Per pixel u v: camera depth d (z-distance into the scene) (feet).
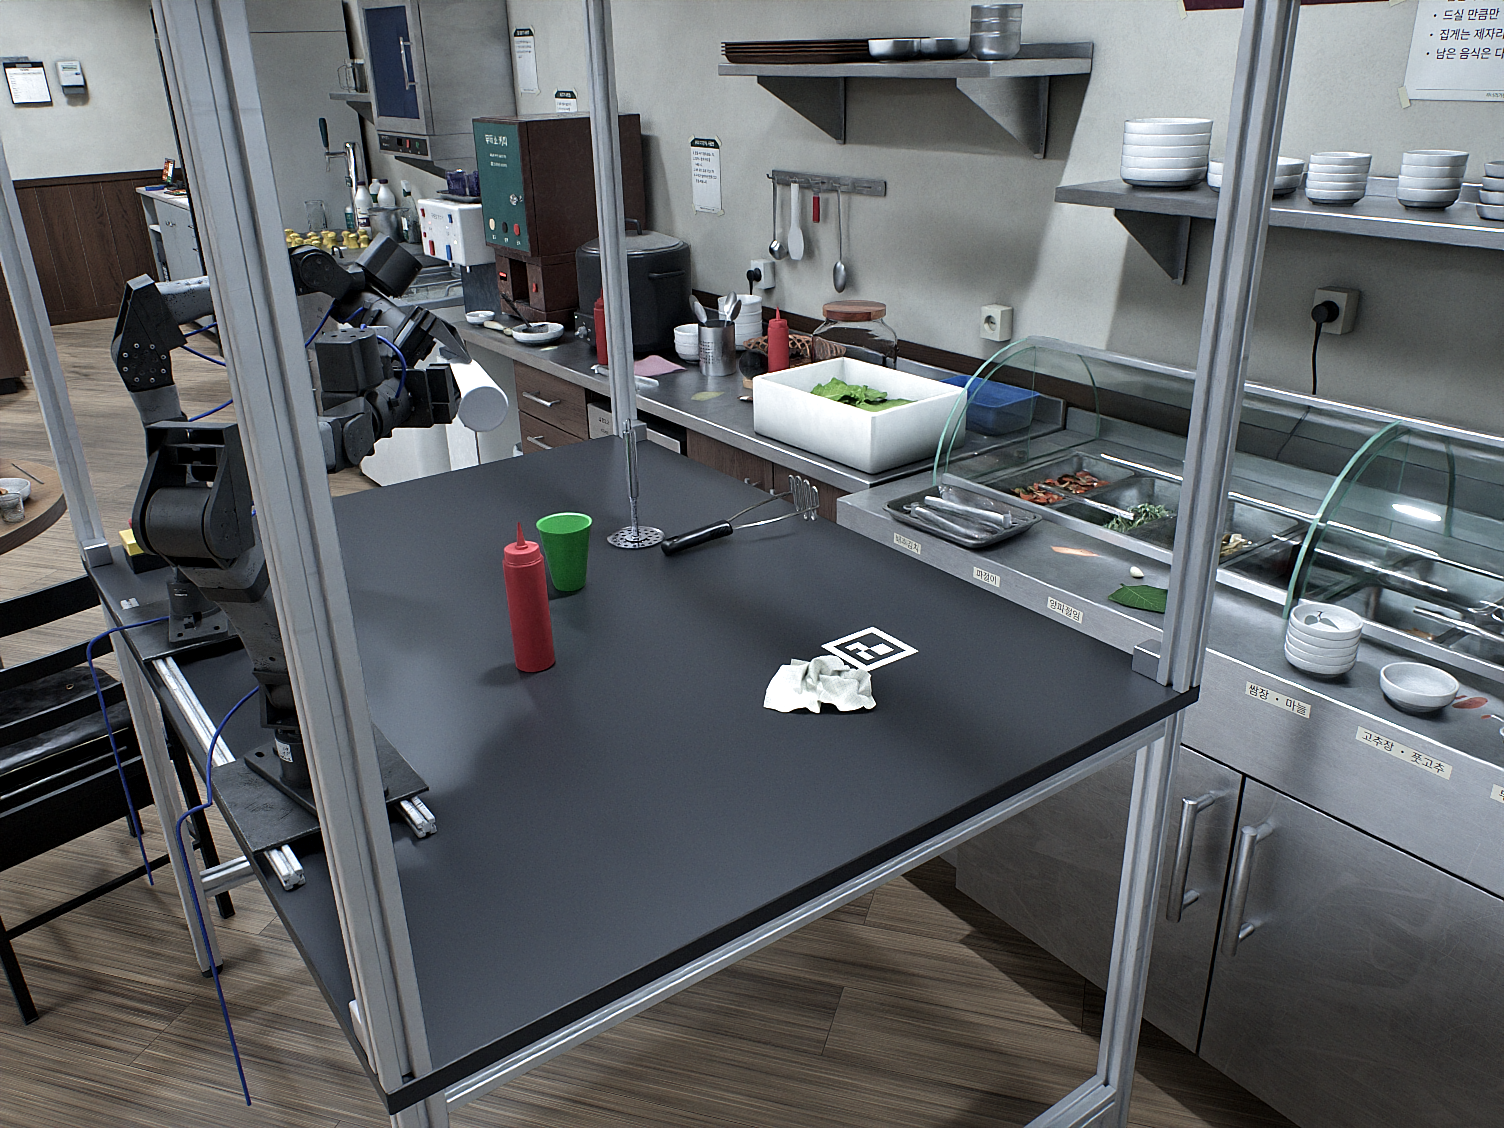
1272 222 6.443
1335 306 7.010
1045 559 6.695
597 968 3.578
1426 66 6.419
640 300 10.992
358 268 5.480
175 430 3.674
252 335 2.364
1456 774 4.871
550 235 12.017
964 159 9.146
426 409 4.841
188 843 7.392
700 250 12.240
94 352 24.286
